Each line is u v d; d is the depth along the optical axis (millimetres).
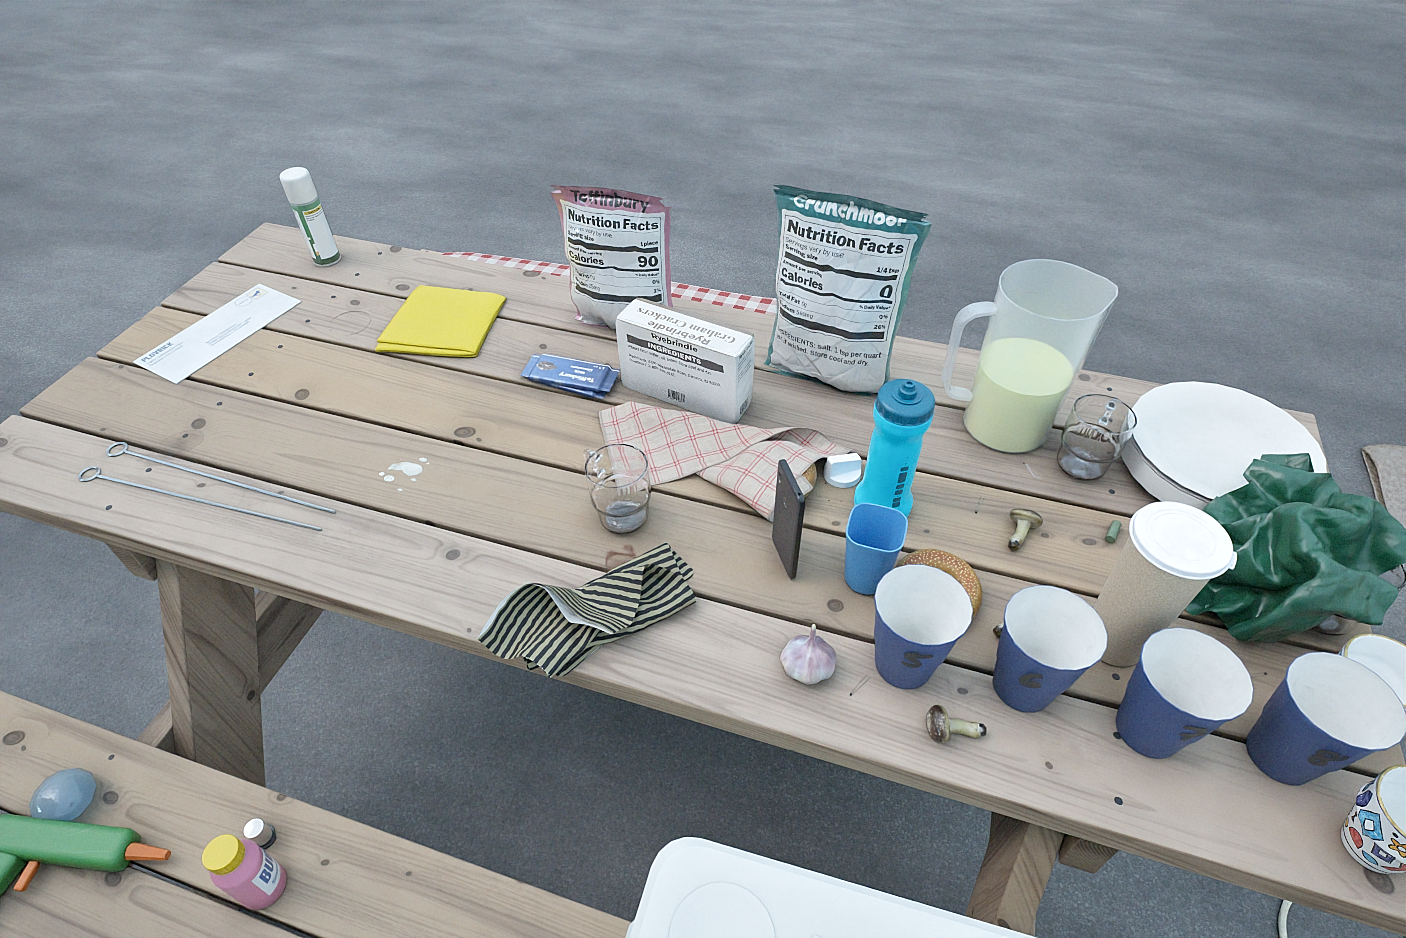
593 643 918
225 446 1149
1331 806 792
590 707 1669
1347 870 753
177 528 1049
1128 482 1081
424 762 1595
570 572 994
